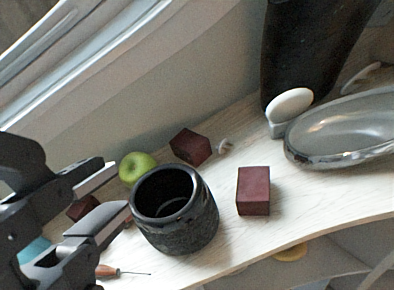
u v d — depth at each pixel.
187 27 0.487
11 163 0.087
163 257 0.512
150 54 0.508
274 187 0.469
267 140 0.525
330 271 0.601
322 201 0.420
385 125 0.438
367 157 0.394
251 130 0.558
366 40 0.542
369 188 0.406
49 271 0.102
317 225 0.406
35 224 0.087
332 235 0.612
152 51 0.504
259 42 0.552
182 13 0.470
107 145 0.659
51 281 0.093
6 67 0.559
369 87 0.489
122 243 0.581
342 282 0.720
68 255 0.116
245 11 0.508
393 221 0.466
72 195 0.107
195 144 0.551
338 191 0.419
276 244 0.420
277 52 0.449
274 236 0.428
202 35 0.515
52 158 0.653
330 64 0.462
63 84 0.499
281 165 0.484
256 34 0.540
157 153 0.670
